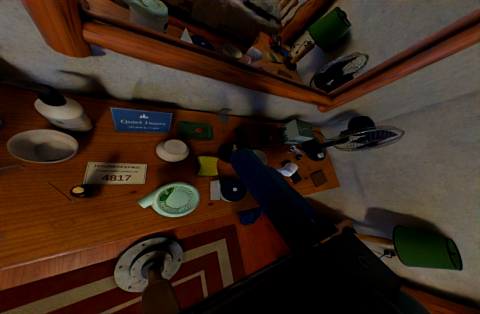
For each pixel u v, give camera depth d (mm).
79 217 376
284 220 80
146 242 1059
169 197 386
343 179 1441
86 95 474
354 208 1385
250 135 631
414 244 905
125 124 453
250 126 646
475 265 898
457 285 956
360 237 1200
